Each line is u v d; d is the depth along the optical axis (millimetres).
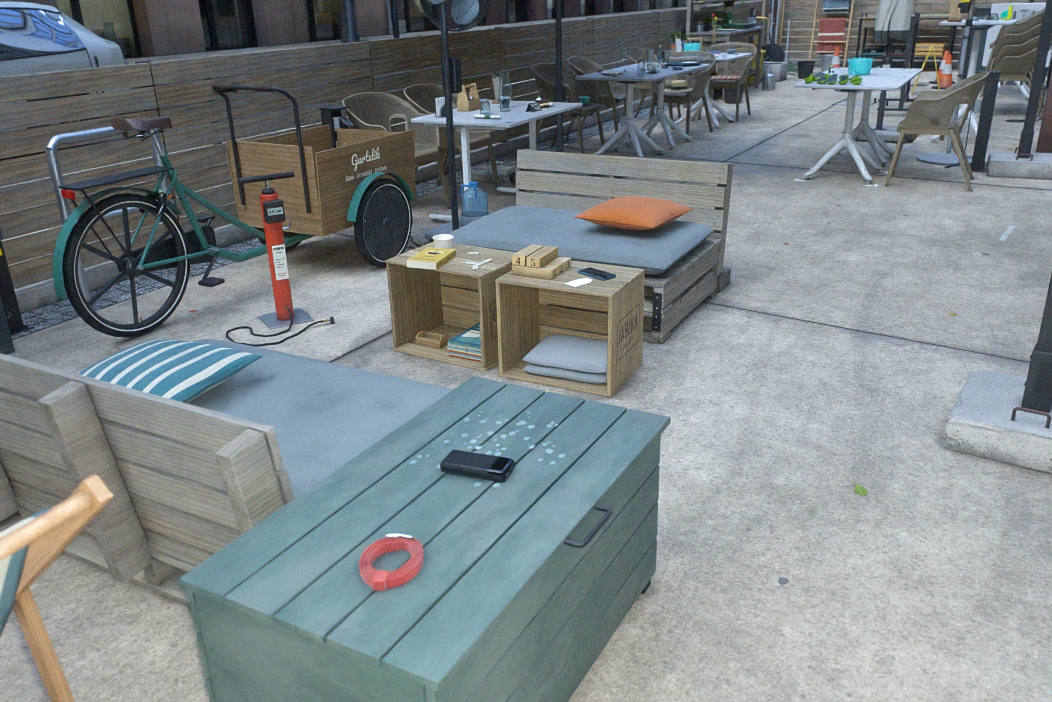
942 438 3101
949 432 3007
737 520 2662
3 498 2580
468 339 3864
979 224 5724
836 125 9698
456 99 7026
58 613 2344
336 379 2743
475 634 1479
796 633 2197
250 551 1716
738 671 2082
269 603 1569
